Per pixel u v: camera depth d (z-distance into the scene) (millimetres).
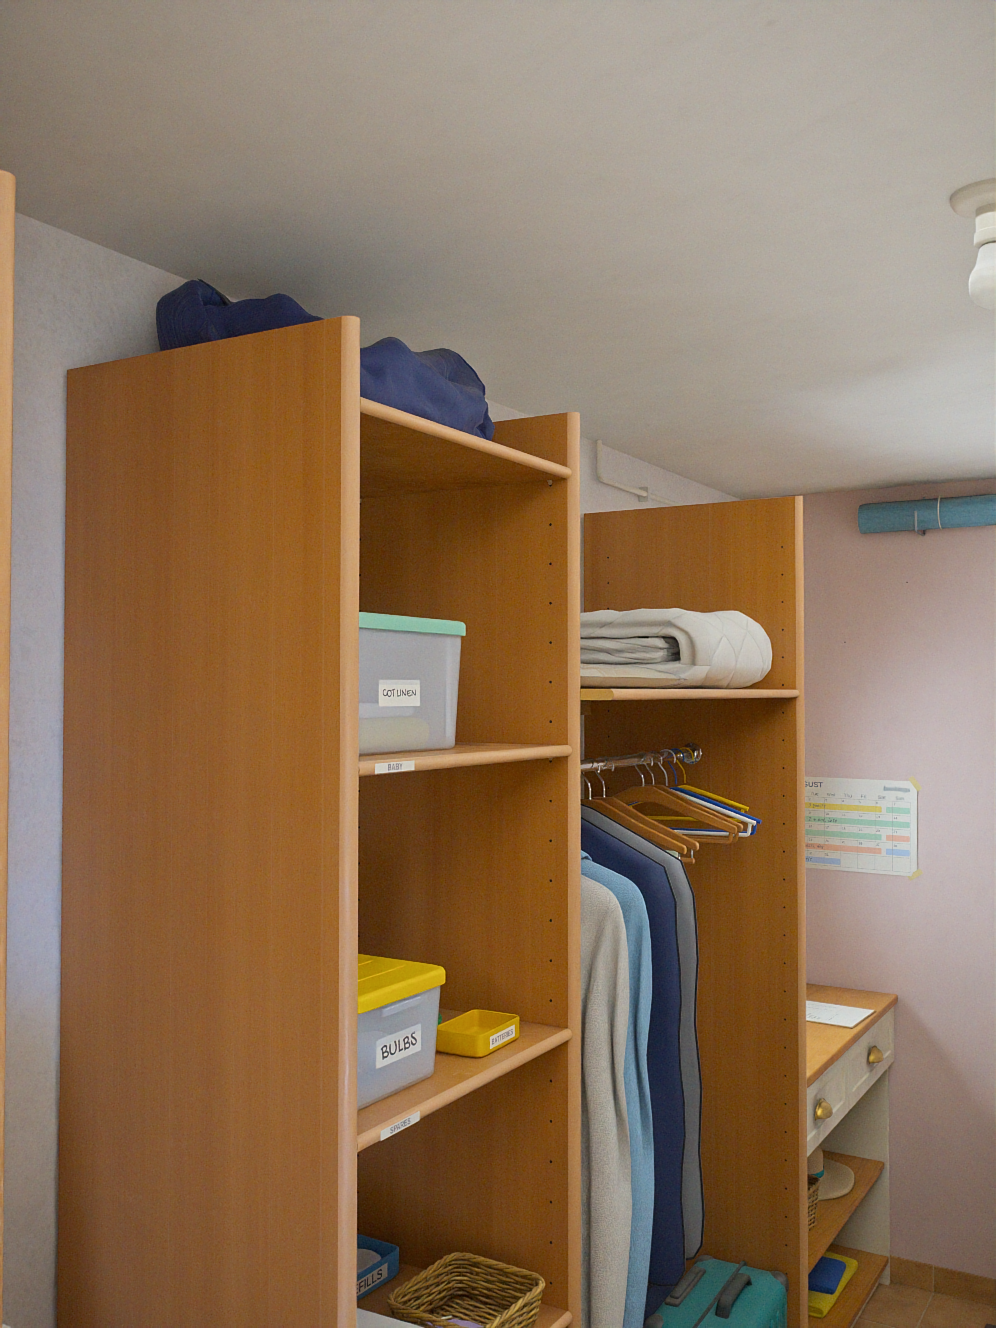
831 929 3979
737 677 2657
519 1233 1995
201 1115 1563
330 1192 1455
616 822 2348
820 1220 3414
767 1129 2838
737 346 2321
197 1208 1562
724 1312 2592
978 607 3773
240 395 1558
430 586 2115
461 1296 1982
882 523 3829
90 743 1683
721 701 2920
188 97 1348
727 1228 2881
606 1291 1997
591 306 2080
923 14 1182
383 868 2151
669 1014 2181
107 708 1668
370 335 2250
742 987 2877
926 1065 3819
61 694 1725
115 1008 1646
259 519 1537
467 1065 1765
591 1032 2013
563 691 1978
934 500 3764
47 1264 1691
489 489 2059
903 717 3880
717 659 2509
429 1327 1795
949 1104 3782
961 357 2396
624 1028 2033
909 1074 3844
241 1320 1521
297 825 1494
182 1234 1574
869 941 3917
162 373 1630
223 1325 1535
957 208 1615
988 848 3742
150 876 1619
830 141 1455
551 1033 1930
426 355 1855
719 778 2918
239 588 1551
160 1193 1596
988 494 3723
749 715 2884
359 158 1502
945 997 3795
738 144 1463
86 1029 1674
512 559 2033
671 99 1352
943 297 2031
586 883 2060
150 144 1464
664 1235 2174
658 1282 2184
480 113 1385
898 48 1244
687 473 3674
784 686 2843
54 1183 1703
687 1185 2250
